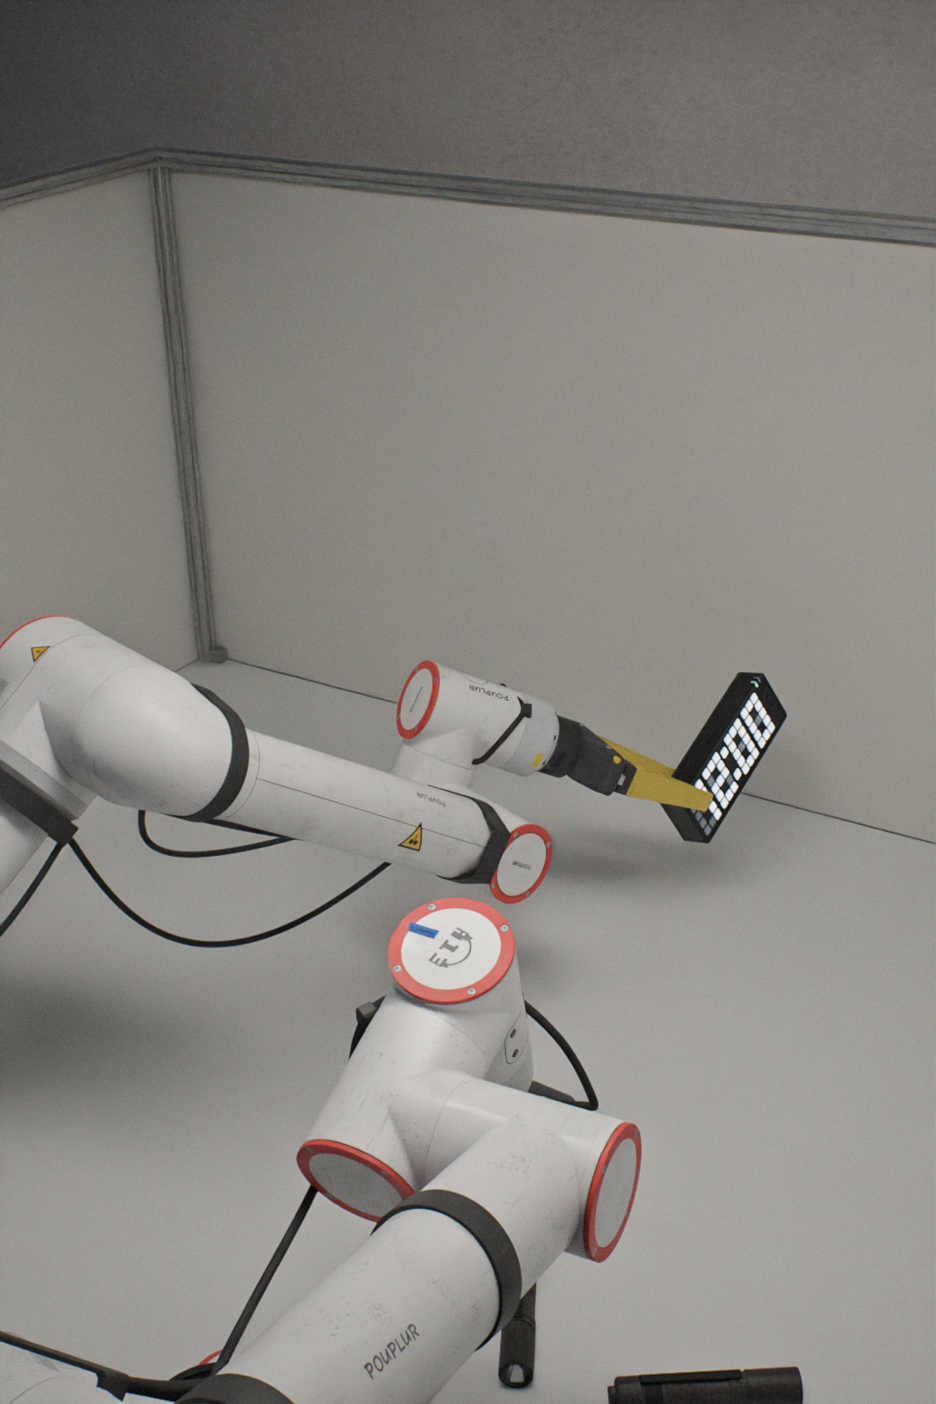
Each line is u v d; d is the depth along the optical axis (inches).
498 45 83.17
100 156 97.64
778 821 84.67
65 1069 69.63
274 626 99.09
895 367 74.90
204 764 56.88
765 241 75.75
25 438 87.35
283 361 91.62
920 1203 62.06
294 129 90.61
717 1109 66.58
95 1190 63.60
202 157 88.37
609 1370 55.92
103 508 92.98
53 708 58.38
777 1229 61.09
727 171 79.86
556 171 84.10
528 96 83.37
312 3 87.33
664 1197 62.56
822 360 76.44
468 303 84.53
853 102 75.93
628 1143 41.89
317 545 95.18
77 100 96.98
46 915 79.17
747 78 77.83
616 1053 69.62
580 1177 40.49
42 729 58.70
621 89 80.93
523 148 84.51
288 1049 70.34
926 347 73.90
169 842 84.37
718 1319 57.64
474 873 67.07
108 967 75.55
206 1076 69.01
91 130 97.27
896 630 79.48
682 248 77.82
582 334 81.98
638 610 86.15
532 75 82.87
